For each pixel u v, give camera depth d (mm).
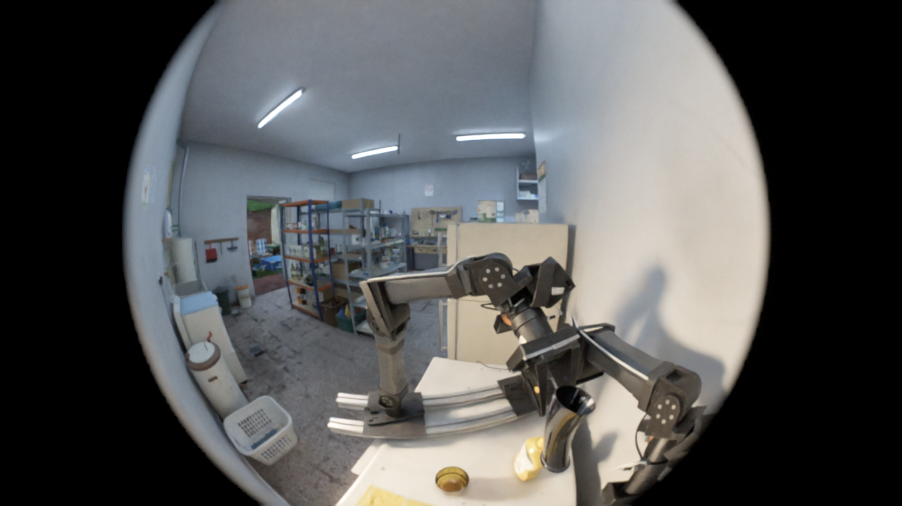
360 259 2637
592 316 582
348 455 633
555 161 1123
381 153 4055
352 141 3200
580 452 281
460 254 973
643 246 333
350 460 596
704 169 112
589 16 262
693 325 122
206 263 1606
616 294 444
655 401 78
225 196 2004
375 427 372
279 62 894
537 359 213
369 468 242
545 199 1450
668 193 231
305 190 4004
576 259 816
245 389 763
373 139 3233
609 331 255
